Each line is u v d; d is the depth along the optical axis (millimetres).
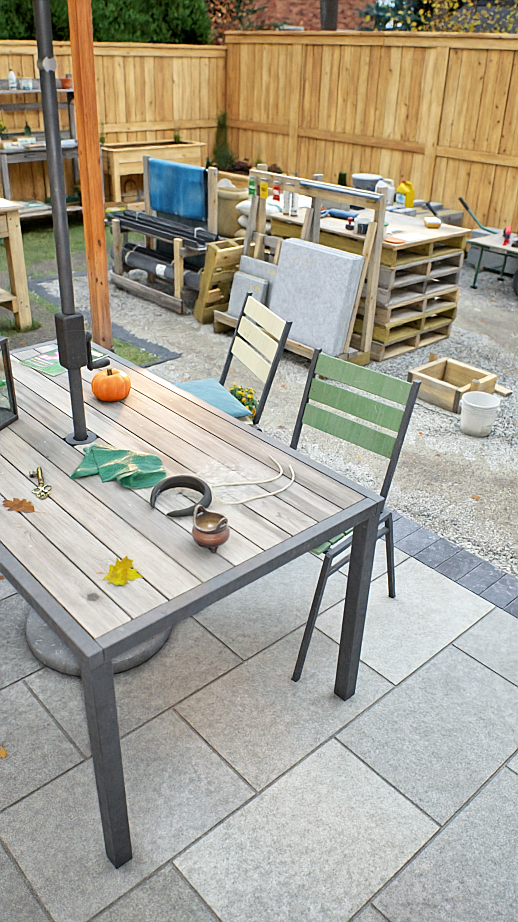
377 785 2000
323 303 4422
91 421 2267
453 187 7297
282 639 2499
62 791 1954
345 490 1952
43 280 6194
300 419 2606
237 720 2188
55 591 1558
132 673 2341
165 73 8607
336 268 4316
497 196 6973
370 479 3446
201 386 3092
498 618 2618
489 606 2674
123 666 2330
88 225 4137
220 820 1896
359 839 1857
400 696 2287
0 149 7148
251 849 1826
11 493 1893
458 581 2799
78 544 1709
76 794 1948
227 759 2064
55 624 1481
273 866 1788
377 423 2412
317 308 4462
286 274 4612
